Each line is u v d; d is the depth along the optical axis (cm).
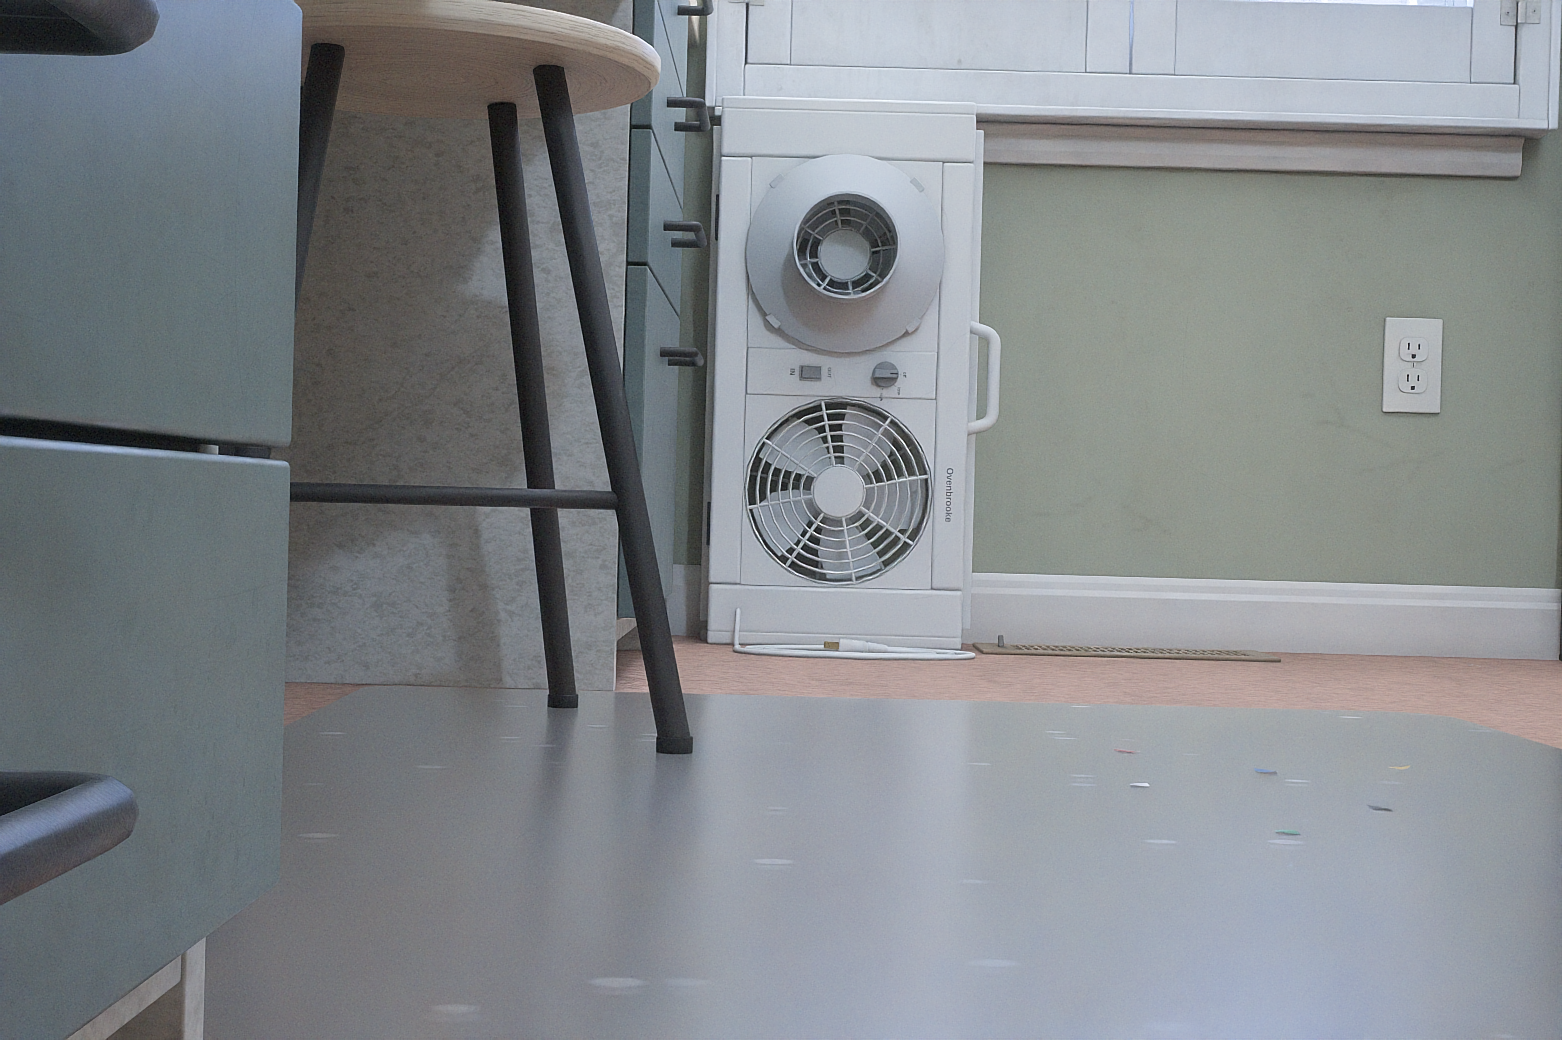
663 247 200.1
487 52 134.6
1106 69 254.0
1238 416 259.2
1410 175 258.9
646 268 180.3
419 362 180.2
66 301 36.9
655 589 134.6
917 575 243.8
